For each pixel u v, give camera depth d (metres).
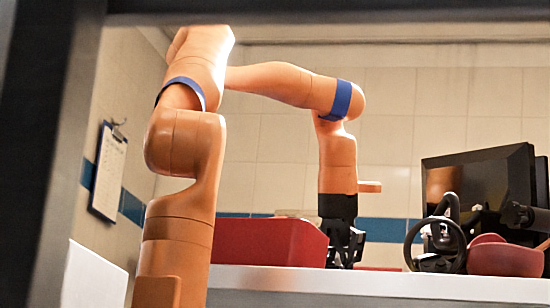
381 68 4.346
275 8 0.666
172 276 1.409
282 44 4.479
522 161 2.024
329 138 2.056
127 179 4.132
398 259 4.091
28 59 0.632
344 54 4.402
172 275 1.415
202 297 1.435
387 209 4.161
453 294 1.604
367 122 4.289
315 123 2.084
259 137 4.375
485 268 1.668
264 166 4.332
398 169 4.200
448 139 4.191
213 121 1.485
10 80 0.630
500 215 1.920
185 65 1.668
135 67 4.191
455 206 1.821
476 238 1.735
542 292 1.575
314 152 4.301
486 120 4.179
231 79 1.935
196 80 1.633
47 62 0.628
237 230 1.787
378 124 4.276
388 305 1.683
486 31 4.243
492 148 2.078
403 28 4.328
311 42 4.437
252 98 4.435
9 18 0.668
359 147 4.264
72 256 2.134
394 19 0.652
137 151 4.224
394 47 4.361
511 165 2.023
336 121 2.103
